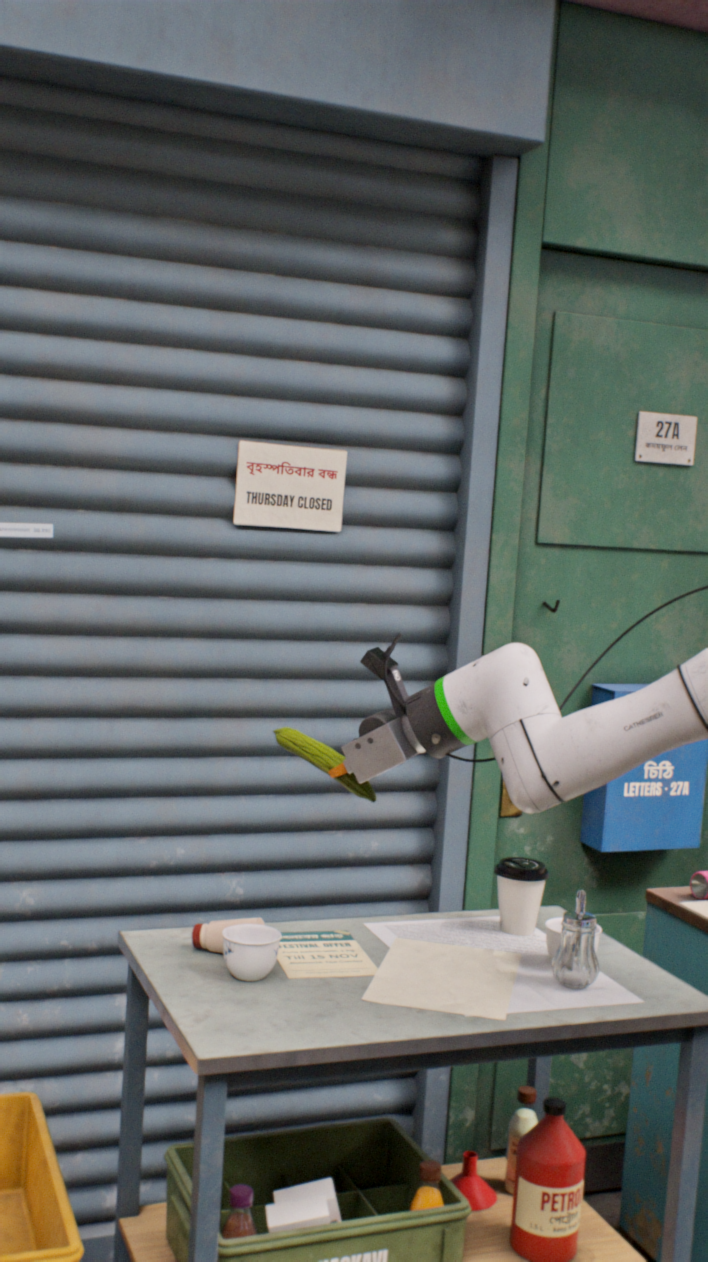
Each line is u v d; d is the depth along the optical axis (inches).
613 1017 76.92
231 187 95.11
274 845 101.74
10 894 94.98
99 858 96.80
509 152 99.19
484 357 101.46
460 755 104.67
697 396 109.99
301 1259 75.88
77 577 93.88
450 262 101.68
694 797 110.75
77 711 95.25
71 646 94.52
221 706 98.78
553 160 101.40
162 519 96.05
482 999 78.26
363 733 76.01
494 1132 111.21
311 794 102.84
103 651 95.20
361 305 99.07
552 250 104.00
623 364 107.15
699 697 67.22
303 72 89.74
